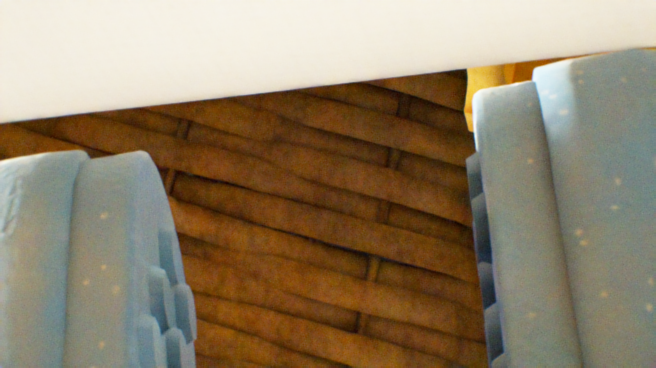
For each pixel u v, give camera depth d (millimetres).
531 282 81
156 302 89
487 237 86
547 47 173
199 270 626
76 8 177
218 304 627
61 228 86
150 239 91
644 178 83
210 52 180
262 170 634
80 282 85
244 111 639
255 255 629
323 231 627
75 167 90
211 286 626
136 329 84
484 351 630
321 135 639
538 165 85
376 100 641
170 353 92
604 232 81
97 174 89
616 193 82
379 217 630
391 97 642
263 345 622
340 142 639
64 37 181
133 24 178
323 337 618
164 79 185
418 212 634
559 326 79
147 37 179
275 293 626
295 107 639
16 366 82
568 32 169
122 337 83
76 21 179
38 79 188
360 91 642
